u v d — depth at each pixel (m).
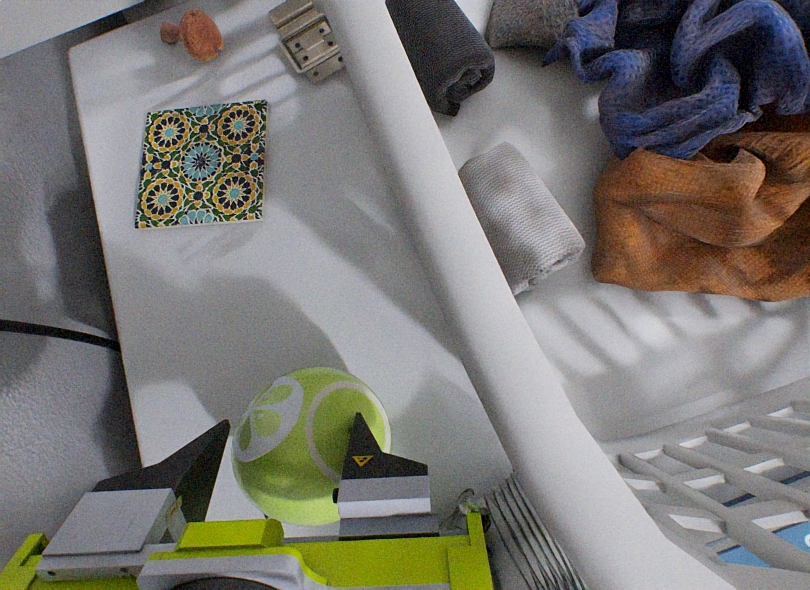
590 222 0.330
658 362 0.303
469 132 0.358
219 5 0.425
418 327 0.334
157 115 0.397
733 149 0.299
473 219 0.107
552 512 0.092
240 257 0.364
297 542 0.187
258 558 0.155
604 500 0.089
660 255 0.310
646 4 0.300
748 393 0.291
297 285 0.353
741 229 0.278
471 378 0.102
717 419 0.270
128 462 0.461
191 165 0.381
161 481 0.202
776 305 0.303
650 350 0.306
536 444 0.093
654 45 0.305
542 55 0.365
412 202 0.110
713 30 0.264
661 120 0.283
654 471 0.210
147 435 0.340
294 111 0.389
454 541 0.178
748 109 0.285
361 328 0.339
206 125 0.388
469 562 0.169
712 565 0.100
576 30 0.300
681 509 0.156
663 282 0.298
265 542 0.159
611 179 0.303
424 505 0.186
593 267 0.312
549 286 0.323
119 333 0.363
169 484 0.200
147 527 0.179
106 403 0.461
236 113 0.387
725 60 0.277
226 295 0.358
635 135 0.294
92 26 0.713
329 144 0.377
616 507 0.089
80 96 0.420
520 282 0.285
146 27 0.429
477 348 0.100
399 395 0.325
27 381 0.384
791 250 0.297
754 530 0.136
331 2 0.128
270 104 0.393
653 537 0.088
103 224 0.386
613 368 0.306
